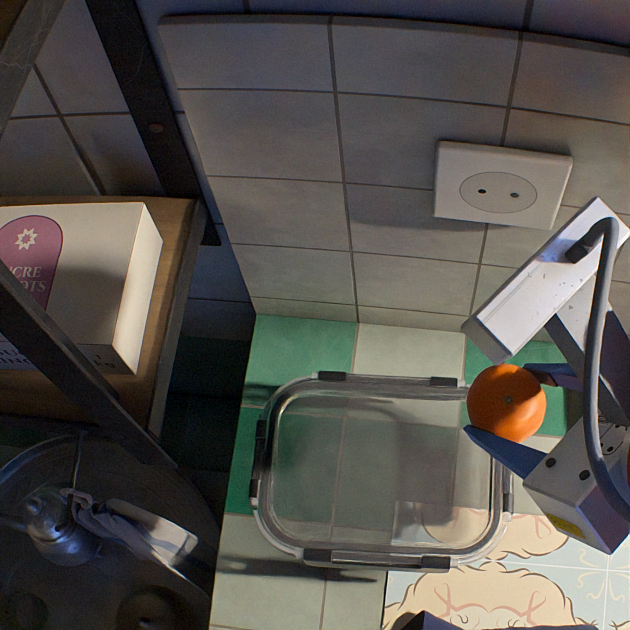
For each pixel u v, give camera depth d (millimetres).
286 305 757
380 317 764
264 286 722
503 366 555
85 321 504
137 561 1010
